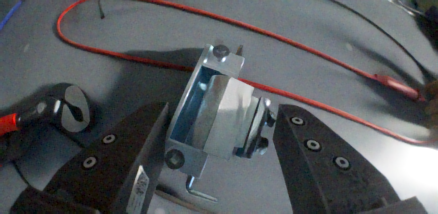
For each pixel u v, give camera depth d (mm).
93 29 137
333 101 125
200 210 102
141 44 132
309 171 57
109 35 135
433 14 155
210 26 137
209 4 144
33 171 104
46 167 106
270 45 135
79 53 131
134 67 127
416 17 173
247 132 98
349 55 137
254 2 146
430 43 160
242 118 98
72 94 108
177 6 140
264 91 125
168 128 98
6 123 97
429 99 132
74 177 51
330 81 129
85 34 136
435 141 118
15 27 145
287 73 129
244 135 97
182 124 114
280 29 139
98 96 122
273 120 103
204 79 123
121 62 128
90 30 137
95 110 119
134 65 128
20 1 152
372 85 130
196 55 131
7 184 97
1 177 98
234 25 138
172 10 141
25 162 105
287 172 79
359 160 57
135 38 134
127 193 52
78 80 124
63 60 129
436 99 118
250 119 99
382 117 123
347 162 56
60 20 142
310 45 136
